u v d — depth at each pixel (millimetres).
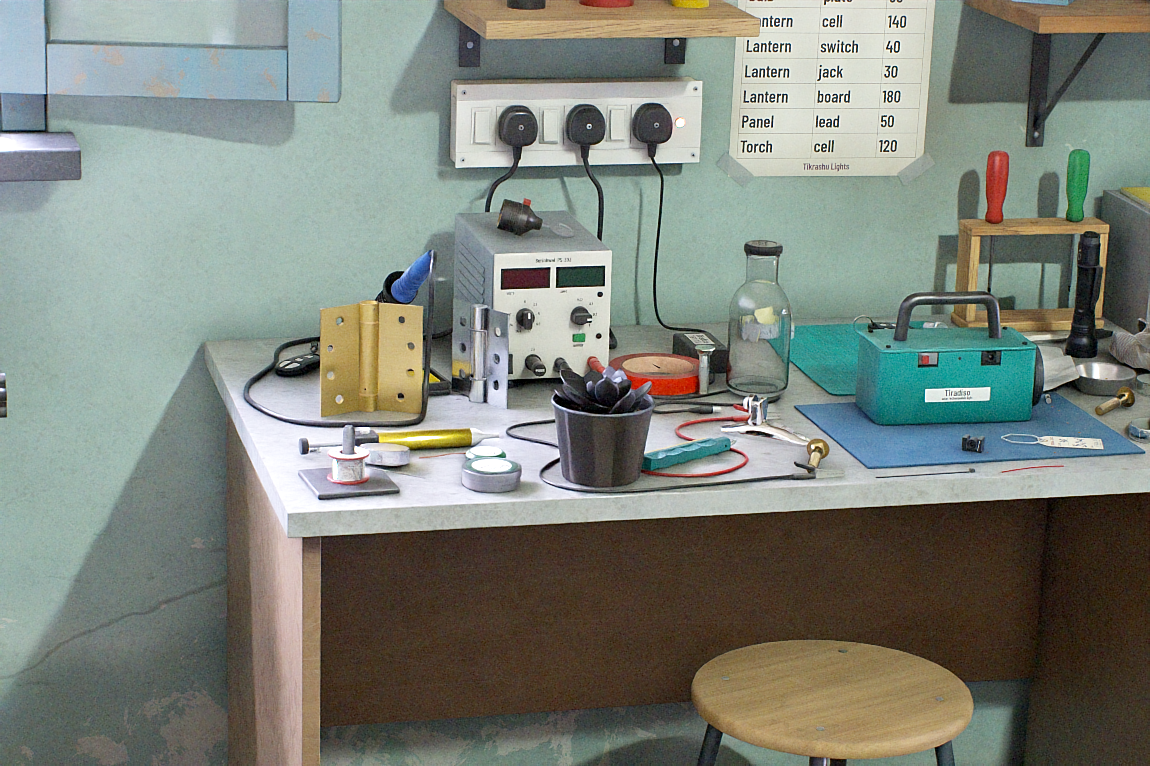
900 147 3375
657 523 3375
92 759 3338
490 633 3361
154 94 3057
